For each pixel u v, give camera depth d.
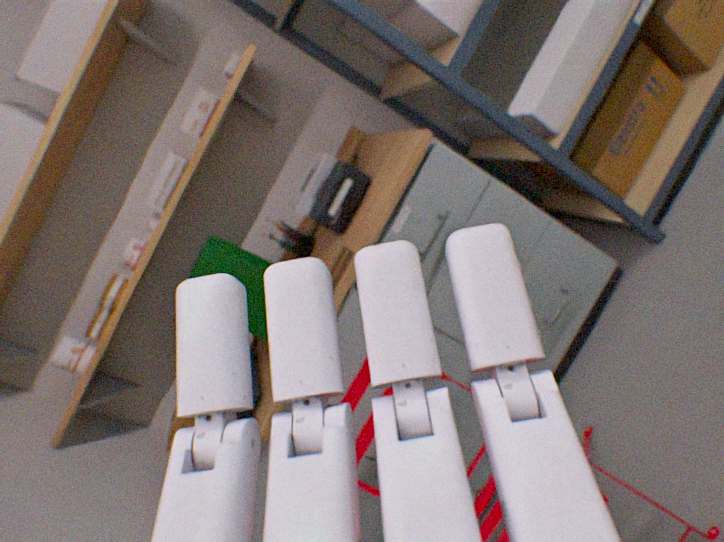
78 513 1.189
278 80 1.520
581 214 1.643
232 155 1.533
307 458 0.080
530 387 0.085
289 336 0.091
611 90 1.390
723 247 1.284
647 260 1.479
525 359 0.085
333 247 1.357
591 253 1.399
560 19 1.332
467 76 1.709
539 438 0.076
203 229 1.561
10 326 1.453
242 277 1.350
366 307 0.092
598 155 1.428
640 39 1.457
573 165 1.291
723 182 1.367
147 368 1.615
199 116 1.304
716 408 1.125
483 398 0.085
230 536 0.075
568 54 1.232
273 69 1.507
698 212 1.397
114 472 1.384
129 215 1.482
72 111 1.203
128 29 1.204
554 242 1.348
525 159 1.381
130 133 1.428
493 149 1.566
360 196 1.316
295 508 0.075
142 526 1.256
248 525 0.081
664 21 1.334
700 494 1.073
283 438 0.084
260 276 1.374
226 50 1.453
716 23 1.395
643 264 1.485
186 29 1.406
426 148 1.152
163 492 0.081
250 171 1.562
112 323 1.300
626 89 1.402
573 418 1.459
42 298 1.463
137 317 1.564
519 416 0.083
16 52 1.291
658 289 1.402
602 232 1.693
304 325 0.092
